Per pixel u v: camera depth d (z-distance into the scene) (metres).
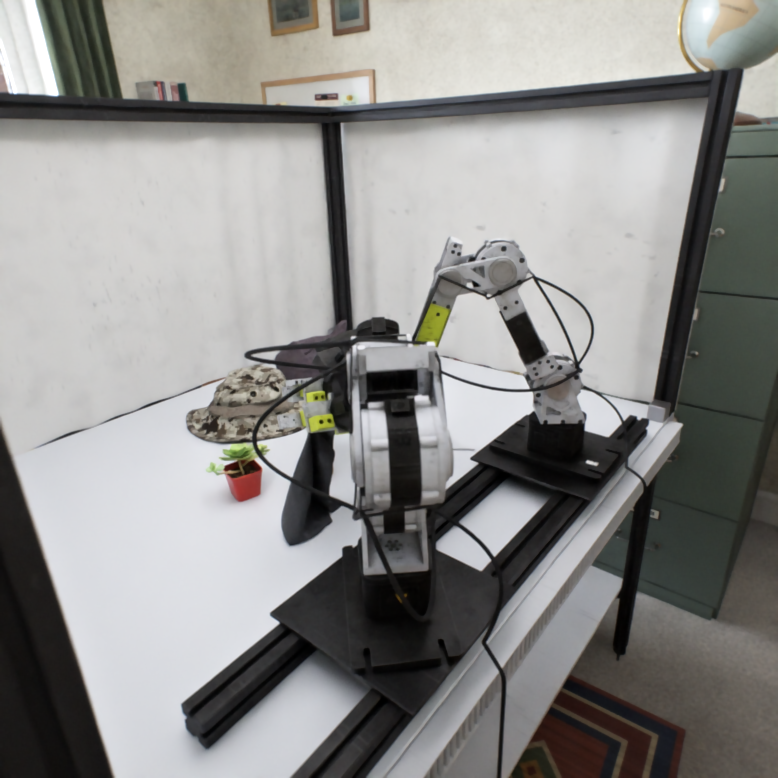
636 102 1.160
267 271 1.635
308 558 0.891
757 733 1.395
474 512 0.987
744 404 1.446
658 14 1.822
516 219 1.420
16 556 0.256
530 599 0.804
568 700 1.473
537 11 2.026
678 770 1.318
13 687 0.269
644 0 1.832
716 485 1.554
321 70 2.657
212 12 2.803
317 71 2.672
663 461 1.202
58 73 2.257
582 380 1.456
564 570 0.855
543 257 1.408
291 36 2.698
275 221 1.611
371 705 0.614
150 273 1.367
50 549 0.935
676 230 1.213
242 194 1.514
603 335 1.384
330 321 1.874
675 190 1.188
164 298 1.408
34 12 2.317
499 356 1.574
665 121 1.158
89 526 0.987
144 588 0.844
